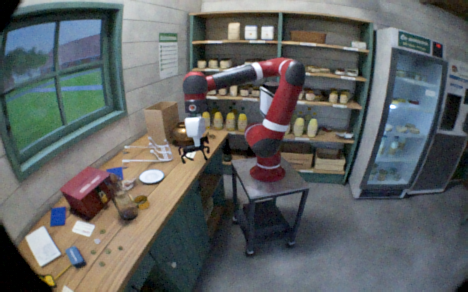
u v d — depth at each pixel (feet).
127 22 3.516
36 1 1.116
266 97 3.807
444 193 6.342
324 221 5.889
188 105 2.603
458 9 4.528
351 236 5.178
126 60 3.859
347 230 5.433
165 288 2.985
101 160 3.482
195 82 2.652
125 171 3.374
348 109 7.509
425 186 6.322
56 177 2.329
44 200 1.967
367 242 4.856
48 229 1.638
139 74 4.408
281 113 3.065
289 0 6.200
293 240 4.803
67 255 1.388
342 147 8.170
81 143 2.953
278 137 3.207
